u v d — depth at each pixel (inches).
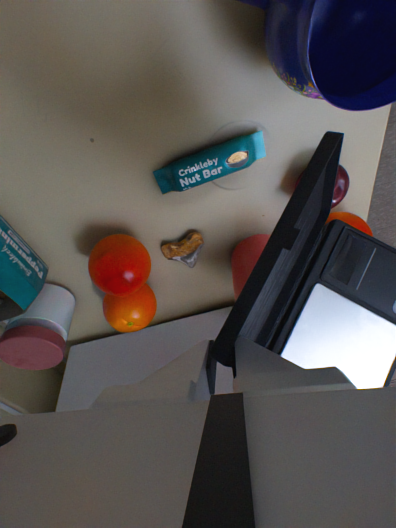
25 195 12.95
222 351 4.38
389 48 8.50
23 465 2.08
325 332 6.92
